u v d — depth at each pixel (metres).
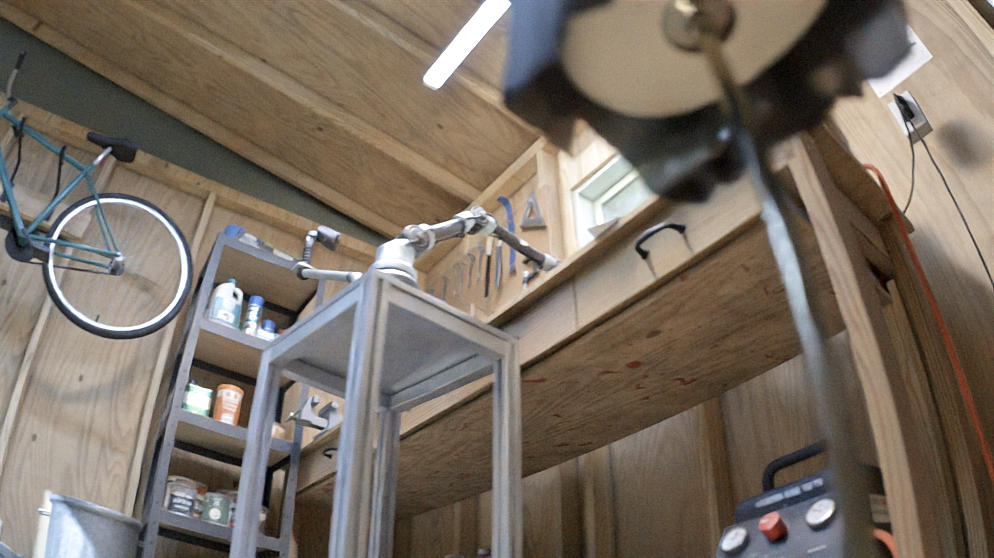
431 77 2.578
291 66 2.982
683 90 0.504
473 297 2.870
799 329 0.283
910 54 0.375
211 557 2.308
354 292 1.158
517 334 1.450
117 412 2.380
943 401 0.931
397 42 2.716
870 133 1.482
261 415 1.276
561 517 1.897
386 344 1.341
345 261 3.556
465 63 2.856
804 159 0.910
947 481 0.958
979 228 1.118
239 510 1.158
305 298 2.990
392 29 2.693
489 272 2.751
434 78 2.581
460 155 3.280
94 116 2.975
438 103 3.050
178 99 3.216
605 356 1.317
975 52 1.206
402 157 3.227
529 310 1.444
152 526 1.835
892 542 0.674
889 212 1.155
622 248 1.240
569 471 2.014
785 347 1.297
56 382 2.259
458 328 1.230
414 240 1.513
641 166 0.547
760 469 1.454
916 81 1.373
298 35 2.839
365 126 3.176
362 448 0.954
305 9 2.726
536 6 0.465
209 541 2.261
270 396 1.317
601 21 0.454
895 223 1.183
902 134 1.384
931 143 1.294
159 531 2.155
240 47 2.920
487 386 1.488
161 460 1.980
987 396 0.985
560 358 1.324
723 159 0.531
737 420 1.581
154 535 1.822
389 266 1.429
